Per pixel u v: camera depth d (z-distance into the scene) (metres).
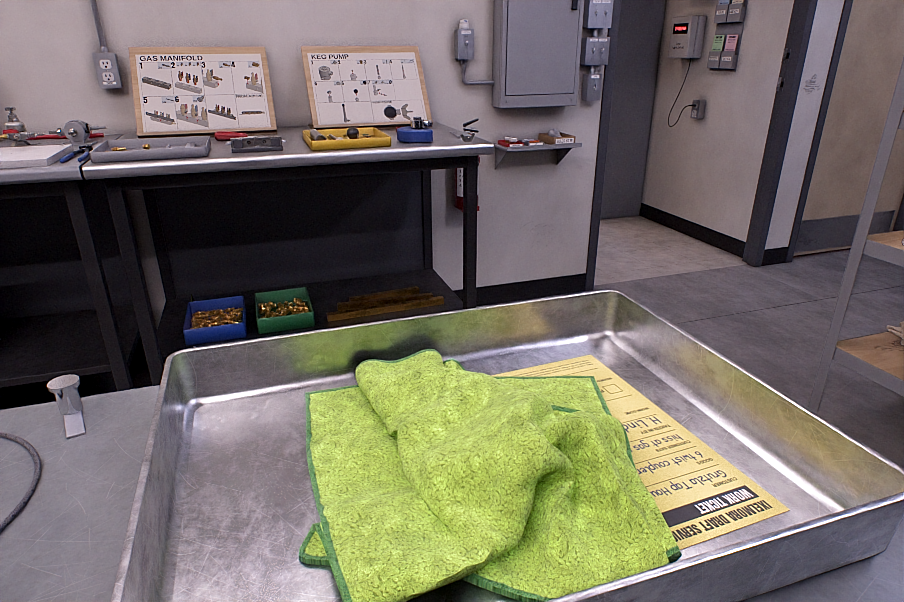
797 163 3.272
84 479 0.399
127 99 2.156
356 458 0.400
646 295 3.070
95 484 0.394
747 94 3.411
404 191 2.566
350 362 0.510
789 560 0.301
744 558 0.285
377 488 0.377
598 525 0.332
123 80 2.130
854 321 2.768
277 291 2.335
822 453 0.372
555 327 0.566
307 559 0.326
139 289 1.817
